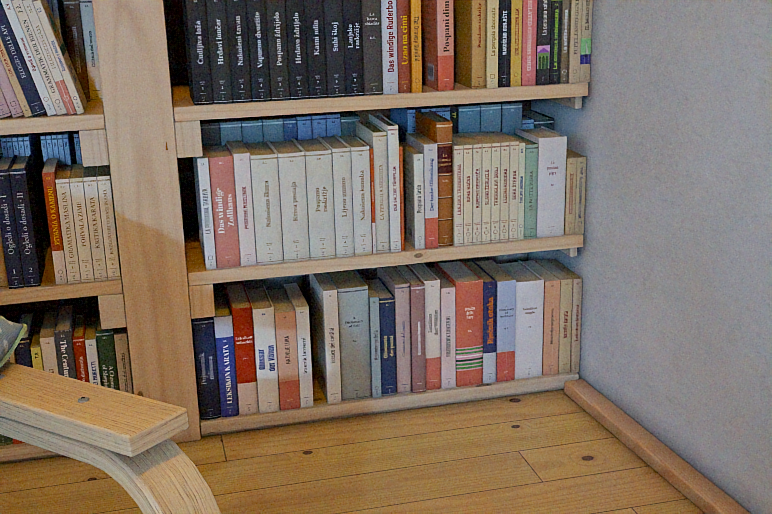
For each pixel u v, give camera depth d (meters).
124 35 1.720
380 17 1.831
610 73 1.890
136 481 0.810
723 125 1.583
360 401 2.029
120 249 1.820
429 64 1.938
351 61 1.838
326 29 1.812
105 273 1.840
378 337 2.005
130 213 1.806
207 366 1.936
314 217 1.903
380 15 1.830
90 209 1.801
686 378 1.761
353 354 2.006
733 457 1.656
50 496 1.775
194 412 1.942
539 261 2.199
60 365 1.870
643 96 1.791
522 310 2.073
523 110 2.282
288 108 1.827
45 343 1.854
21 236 1.786
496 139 1.988
